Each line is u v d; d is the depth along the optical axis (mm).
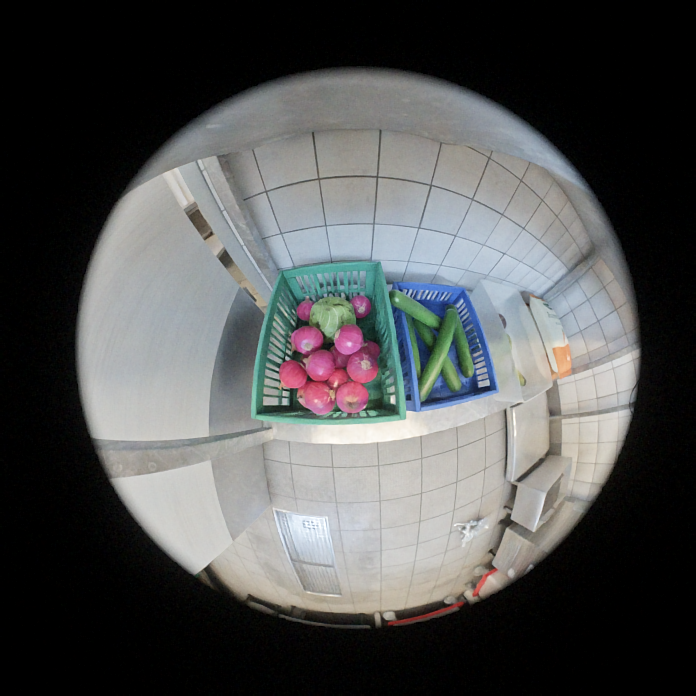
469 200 231
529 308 511
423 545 291
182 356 220
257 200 229
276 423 396
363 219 347
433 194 247
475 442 517
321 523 446
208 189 125
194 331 263
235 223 230
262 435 327
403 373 424
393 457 521
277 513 388
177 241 142
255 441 290
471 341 441
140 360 96
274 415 235
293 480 469
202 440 146
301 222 334
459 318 467
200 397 265
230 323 421
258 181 178
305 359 329
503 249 356
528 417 454
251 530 294
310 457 519
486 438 517
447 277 571
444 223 332
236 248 348
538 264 342
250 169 138
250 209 246
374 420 229
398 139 115
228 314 408
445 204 268
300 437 384
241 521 196
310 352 365
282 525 357
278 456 510
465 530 284
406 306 360
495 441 503
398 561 246
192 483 130
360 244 436
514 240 296
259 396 252
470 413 401
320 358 319
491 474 429
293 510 401
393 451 532
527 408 475
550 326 361
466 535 256
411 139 110
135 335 84
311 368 318
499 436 510
